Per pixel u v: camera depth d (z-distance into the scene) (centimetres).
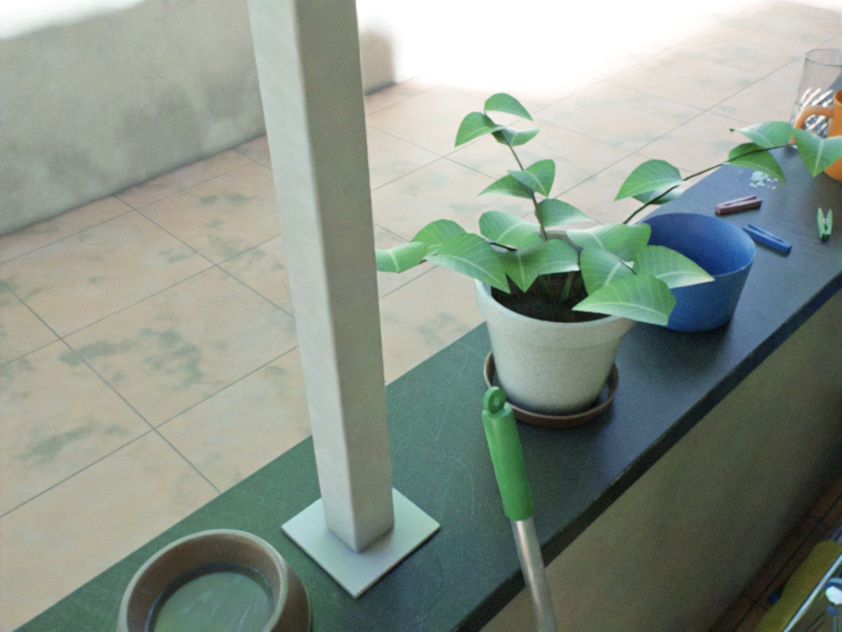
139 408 245.3
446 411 93.6
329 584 76.0
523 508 71.7
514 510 71.7
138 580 71.3
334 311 60.8
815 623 79.3
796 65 442.8
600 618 111.9
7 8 295.6
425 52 448.9
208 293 291.7
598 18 516.7
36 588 196.9
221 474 223.4
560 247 80.1
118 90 336.4
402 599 74.5
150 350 267.1
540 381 87.0
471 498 83.4
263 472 87.2
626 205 331.5
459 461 87.5
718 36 482.9
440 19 446.5
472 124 92.9
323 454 72.9
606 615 113.4
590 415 90.0
